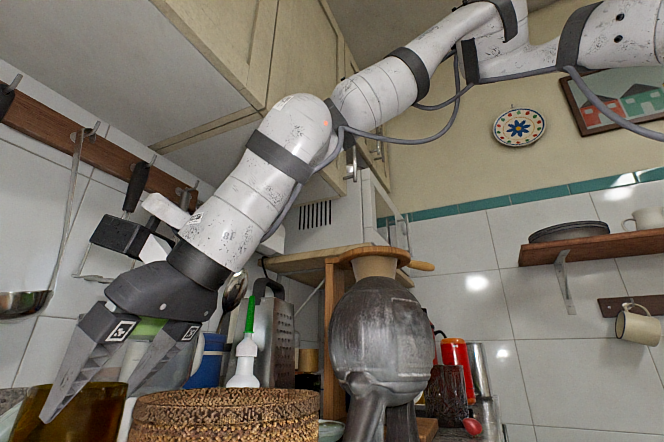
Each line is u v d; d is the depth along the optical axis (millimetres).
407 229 1210
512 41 412
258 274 1004
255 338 495
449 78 1648
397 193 1524
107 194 627
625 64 322
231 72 536
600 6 322
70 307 538
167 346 343
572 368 1006
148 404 267
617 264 1056
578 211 1162
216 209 313
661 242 922
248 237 321
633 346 964
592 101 310
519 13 400
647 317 915
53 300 518
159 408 256
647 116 1173
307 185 882
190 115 629
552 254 1032
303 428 284
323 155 381
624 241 915
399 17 1614
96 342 243
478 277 1224
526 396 1029
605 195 1144
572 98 1317
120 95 582
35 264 505
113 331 252
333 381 531
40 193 528
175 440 243
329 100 371
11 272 478
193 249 305
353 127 385
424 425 481
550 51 370
